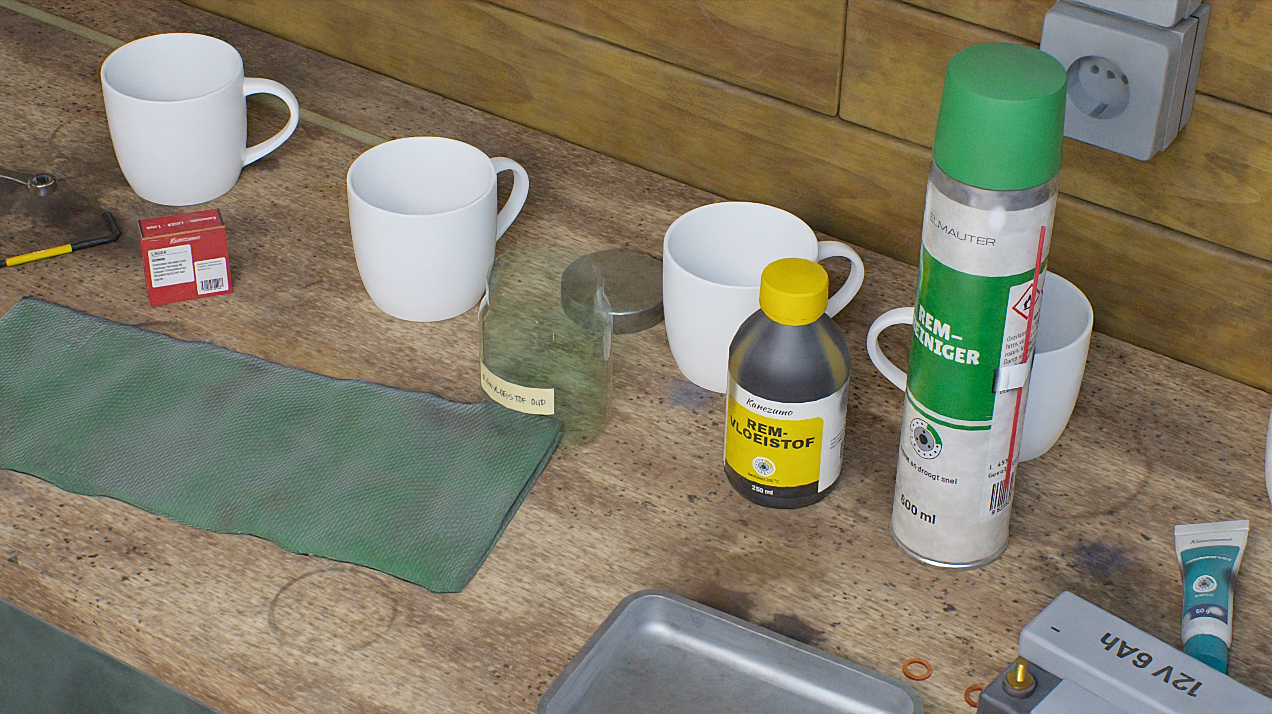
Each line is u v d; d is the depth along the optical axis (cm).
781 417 125.5
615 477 132.0
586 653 117.5
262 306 144.6
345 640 121.1
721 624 119.8
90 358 139.0
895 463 133.4
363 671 119.3
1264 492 131.8
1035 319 117.9
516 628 122.0
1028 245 114.0
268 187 155.4
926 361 119.4
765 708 117.5
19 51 169.3
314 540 126.5
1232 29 130.9
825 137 150.8
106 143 159.5
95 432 133.7
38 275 146.9
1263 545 128.2
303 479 130.4
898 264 149.4
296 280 146.9
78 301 144.7
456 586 123.6
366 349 141.3
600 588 124.6
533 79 162.6
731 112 154.1
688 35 152.8
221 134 150.7
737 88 153.3
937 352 118.4
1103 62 131.7
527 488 130.8
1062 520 129.6
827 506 130.2
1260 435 135.9
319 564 125.8
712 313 133.9
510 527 128.4
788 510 129.9
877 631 122.3
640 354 141.3
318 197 154.6
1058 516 129.9
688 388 138.7
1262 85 131.6
